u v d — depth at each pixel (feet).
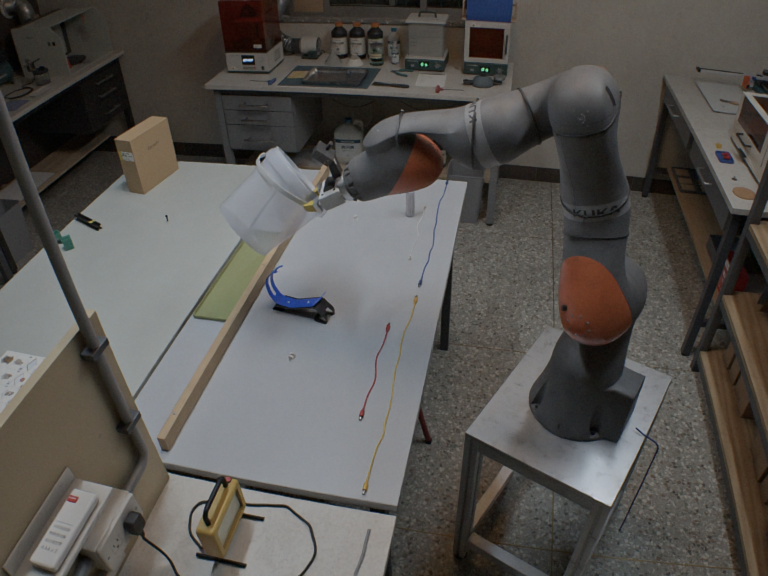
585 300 3.861
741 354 6.379
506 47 9.695
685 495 6.491
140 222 6.406
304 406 4.369
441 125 3.808
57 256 2.586
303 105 10.772
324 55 11.230
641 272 4.083
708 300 7.588
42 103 10.148
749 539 5.599
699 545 5.992
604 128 3.313
